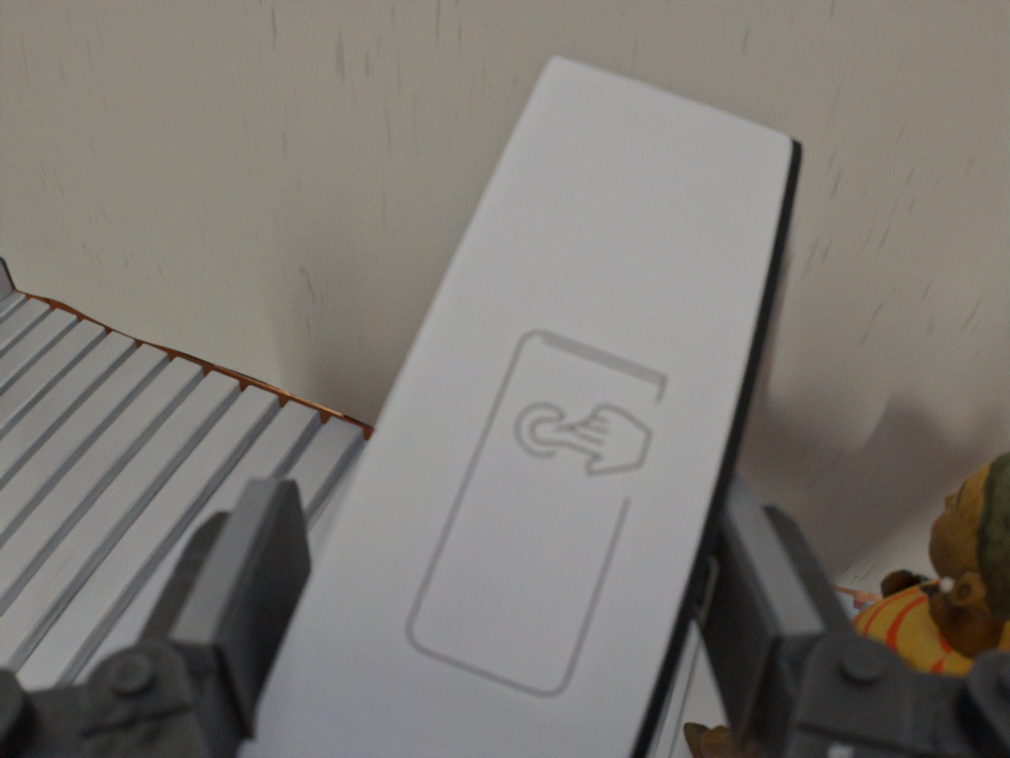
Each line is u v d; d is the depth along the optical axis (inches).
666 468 3.87
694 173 4.60
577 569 3.65
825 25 8.66
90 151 15.29
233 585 3.28
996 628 5.71
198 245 16.30
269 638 3.59
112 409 17.79
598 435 3.92
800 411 13.27
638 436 3.93
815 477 14.27
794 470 14.36
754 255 4.40
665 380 4.06
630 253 4.34
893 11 8.15
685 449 3.92
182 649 2.95
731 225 4.47
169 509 15.83
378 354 16.30
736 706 3.38
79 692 2.77
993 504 5.22
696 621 4.20
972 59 8.16
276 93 12.67
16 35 13.73
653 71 10.12
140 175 15.40
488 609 3.55
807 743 2.40
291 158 13.58
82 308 20.07
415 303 14.78
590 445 3.89
